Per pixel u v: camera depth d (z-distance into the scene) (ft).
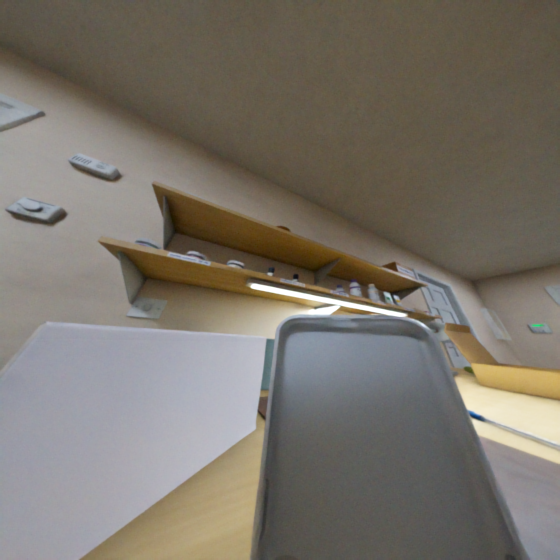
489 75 2.129
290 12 1.798
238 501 0.310
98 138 2.215
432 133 2.741
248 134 2.909
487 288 7.909
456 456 0.168
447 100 2.366
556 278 6.369
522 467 0.439
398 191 3.811
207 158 3.075
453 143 2.857
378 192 3.867
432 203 4.073
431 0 1.691
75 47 2.110
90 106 2.375
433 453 0.173
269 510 0.188
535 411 0.892
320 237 3.701
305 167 3.407
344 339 0.262
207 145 3.118
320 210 4.255
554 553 0.253
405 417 0.194
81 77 2.362
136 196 2.110
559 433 0.658
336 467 0.190
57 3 1.828
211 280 1.711
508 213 4.229
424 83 2.226
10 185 1.573
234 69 2.207
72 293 1.450
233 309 2.060
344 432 0.204
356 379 0.229
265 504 0.191
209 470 0.376
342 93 2.361
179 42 2.027
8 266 1.344
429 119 2.575
